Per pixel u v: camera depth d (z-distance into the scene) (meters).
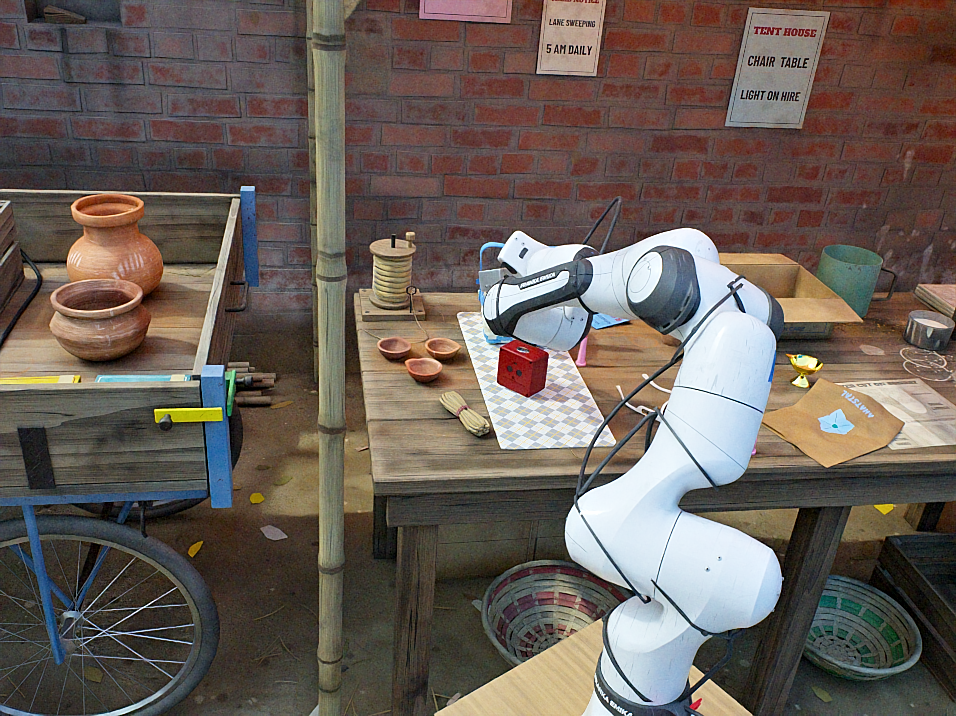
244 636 2.240
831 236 3.506
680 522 1.028
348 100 2.956
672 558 1.005
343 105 1.216
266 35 2.821
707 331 1.059
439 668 2.194
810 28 3.087
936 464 1.749
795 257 3.527
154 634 2.225
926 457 1.749
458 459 1.627
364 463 2.931
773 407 1.879
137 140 2.909
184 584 1.793
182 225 2.320
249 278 2.404
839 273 2.269
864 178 3.406
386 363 1.927
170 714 2.022
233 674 2.133
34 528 1.598
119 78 2.811
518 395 1.842
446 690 2.136
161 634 2.227
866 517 2.871
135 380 1.664
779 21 3.058
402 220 3.190
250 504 2.702
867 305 2.316
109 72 2.798
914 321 2.183
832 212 3.454
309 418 3.148
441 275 3.315
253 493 2.750
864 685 2.247
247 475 2.829
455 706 1.252
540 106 3.072
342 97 1.209
